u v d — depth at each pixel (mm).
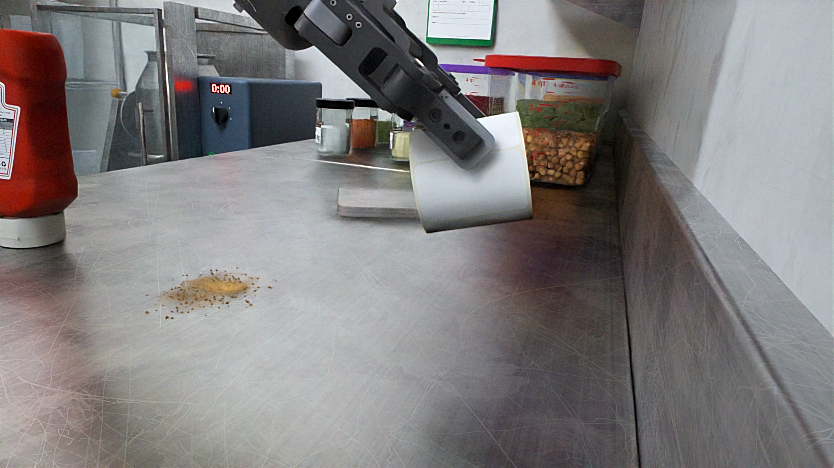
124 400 246
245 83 1445
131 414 237
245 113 1467
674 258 227
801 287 147
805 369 107
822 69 157
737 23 278
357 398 259
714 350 143
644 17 1339
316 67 2003
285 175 796
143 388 256
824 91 153
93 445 216
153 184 681
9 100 390
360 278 413
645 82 915
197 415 239
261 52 1924
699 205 262
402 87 243
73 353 282
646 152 484
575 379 289
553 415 256
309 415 244
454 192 279
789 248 160
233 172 793
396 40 267
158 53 1378
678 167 399
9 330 301
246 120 1472
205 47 1995
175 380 264
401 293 389
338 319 341
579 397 273
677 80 487
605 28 1653
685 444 158
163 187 669
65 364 272
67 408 238
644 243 347
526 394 272
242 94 1455
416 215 599
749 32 250
